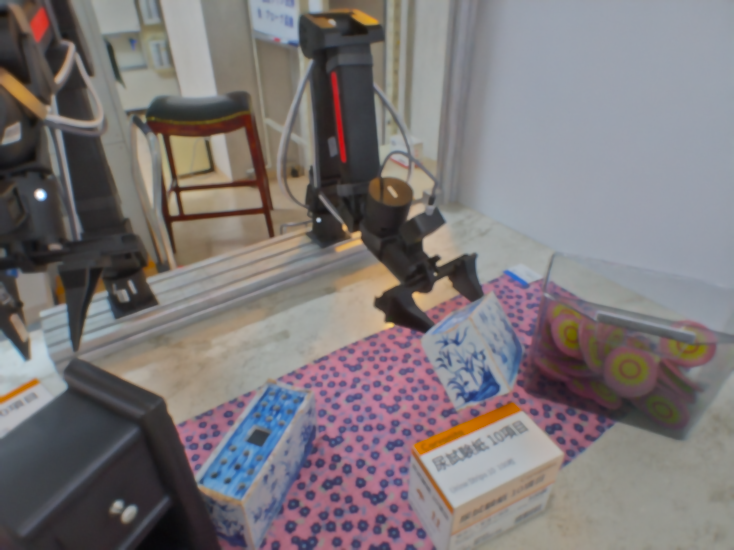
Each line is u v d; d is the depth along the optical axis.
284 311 0.839
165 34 4.466
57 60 0.599
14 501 0.330
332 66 0.659
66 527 0.346
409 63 2.063
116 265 0.709
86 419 0.387
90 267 0.426
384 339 0.773
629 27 0.732
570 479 0.568
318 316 0.826
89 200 0.668
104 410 0.394
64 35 0.602
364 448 0.607
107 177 0.672
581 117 0.842
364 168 0.709
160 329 0.787
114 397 0.383
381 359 0.736
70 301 0.413
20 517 0.320
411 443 0.611
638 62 0.737
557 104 0.872
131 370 0.729
